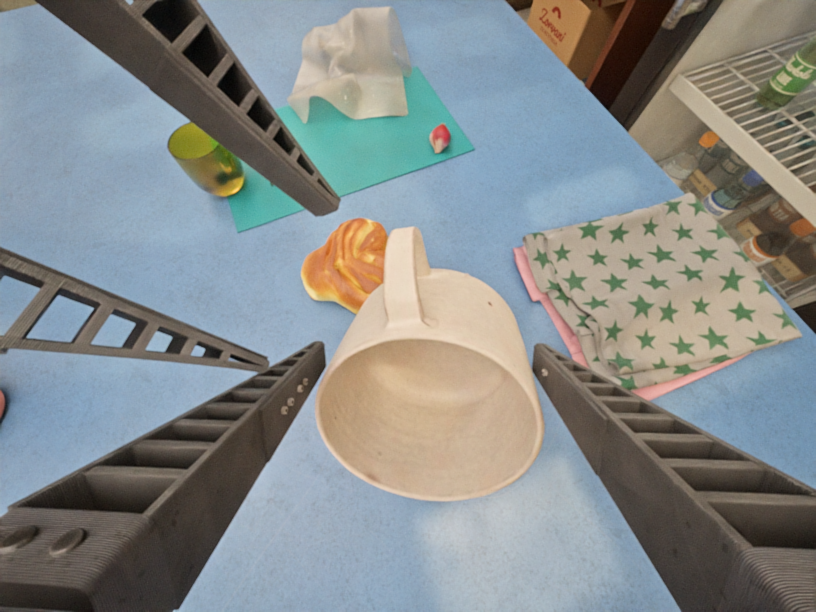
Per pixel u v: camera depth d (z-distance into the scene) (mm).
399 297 122
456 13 699
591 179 527
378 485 165
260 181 533
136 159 557
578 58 1024
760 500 60
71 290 67
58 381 419
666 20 546
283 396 110
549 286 440
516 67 631
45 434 395
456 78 622
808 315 560
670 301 413
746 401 398
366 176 534
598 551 344
